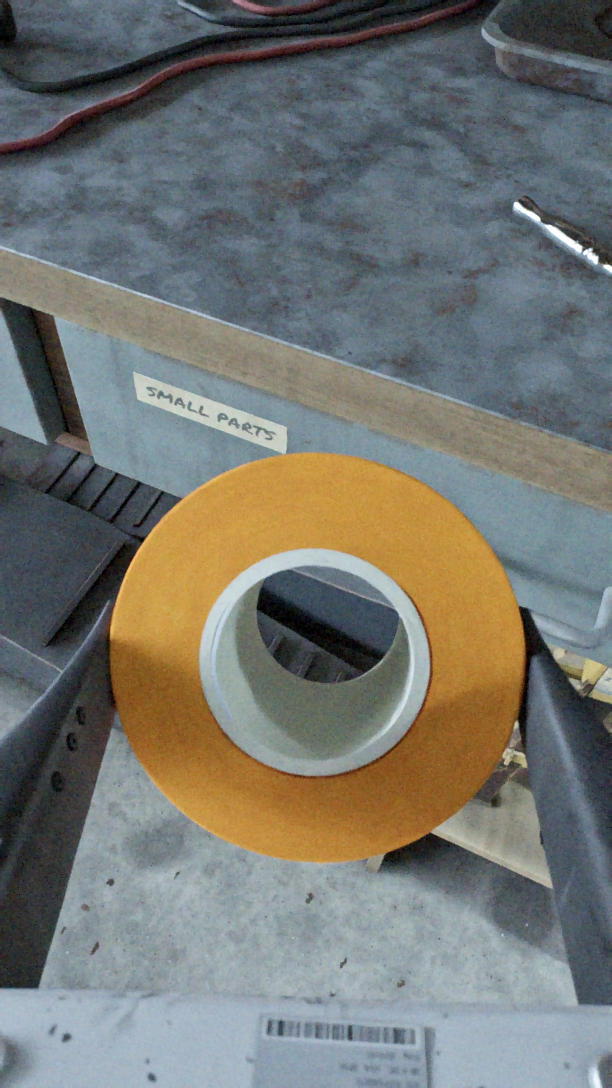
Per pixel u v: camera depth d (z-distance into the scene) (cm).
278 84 52.7
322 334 38.0
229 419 44.7
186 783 17.3
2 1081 9.4
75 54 54.1
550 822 14.9
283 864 109.3
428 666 16.7
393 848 17.2
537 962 103.5
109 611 17.9
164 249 41.5
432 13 60.4
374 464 16.5
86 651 16.7
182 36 56.3
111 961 101.6
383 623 118.8
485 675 16.7
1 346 49.0
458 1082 9.4
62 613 113.0
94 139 47.7
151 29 56.8
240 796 17.2
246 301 39.3
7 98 50.2
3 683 123.4
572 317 39.6
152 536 17.0
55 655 110.4
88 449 57.3
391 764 16.9
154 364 44.0
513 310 39.7
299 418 42.2
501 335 38.5
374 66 54.8
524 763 81.4
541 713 15.7
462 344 38.0
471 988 101.4
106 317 42.1
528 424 35.1
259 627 121.4
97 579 117.1
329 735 18.6
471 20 59.9
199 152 47.3
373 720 18.3
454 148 48.7
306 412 41.6
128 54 54.4
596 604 43.3
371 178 46.4
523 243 43.1
